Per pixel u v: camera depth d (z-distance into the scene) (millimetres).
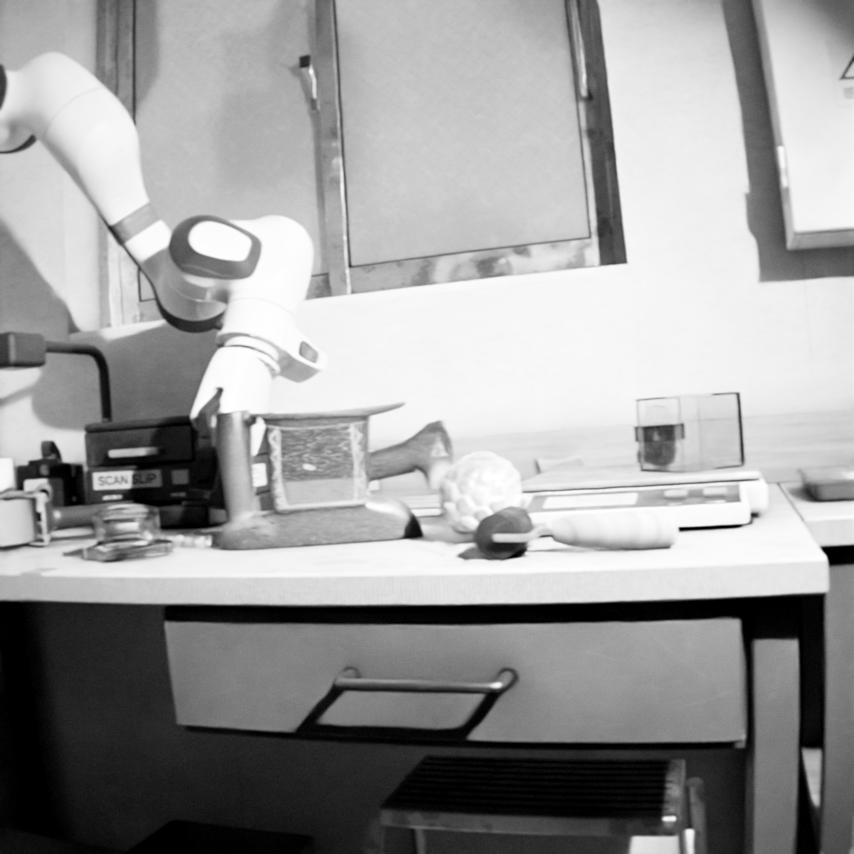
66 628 1594
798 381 1216
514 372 1335
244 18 1606
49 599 831
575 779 1079
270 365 1085
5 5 1615
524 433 1303
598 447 1272
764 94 1213
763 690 666
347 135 1525
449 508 848
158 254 1189
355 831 1434
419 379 1379
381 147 1508
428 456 917
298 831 1466
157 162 1667
